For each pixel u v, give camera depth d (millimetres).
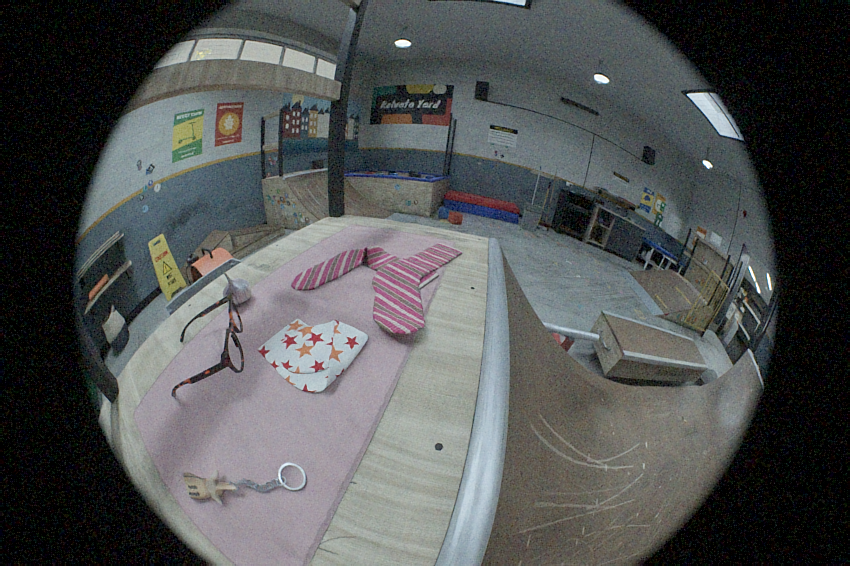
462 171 4135
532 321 629
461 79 2909
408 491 126
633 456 431
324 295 332
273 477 105
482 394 218
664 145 1857
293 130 2251
